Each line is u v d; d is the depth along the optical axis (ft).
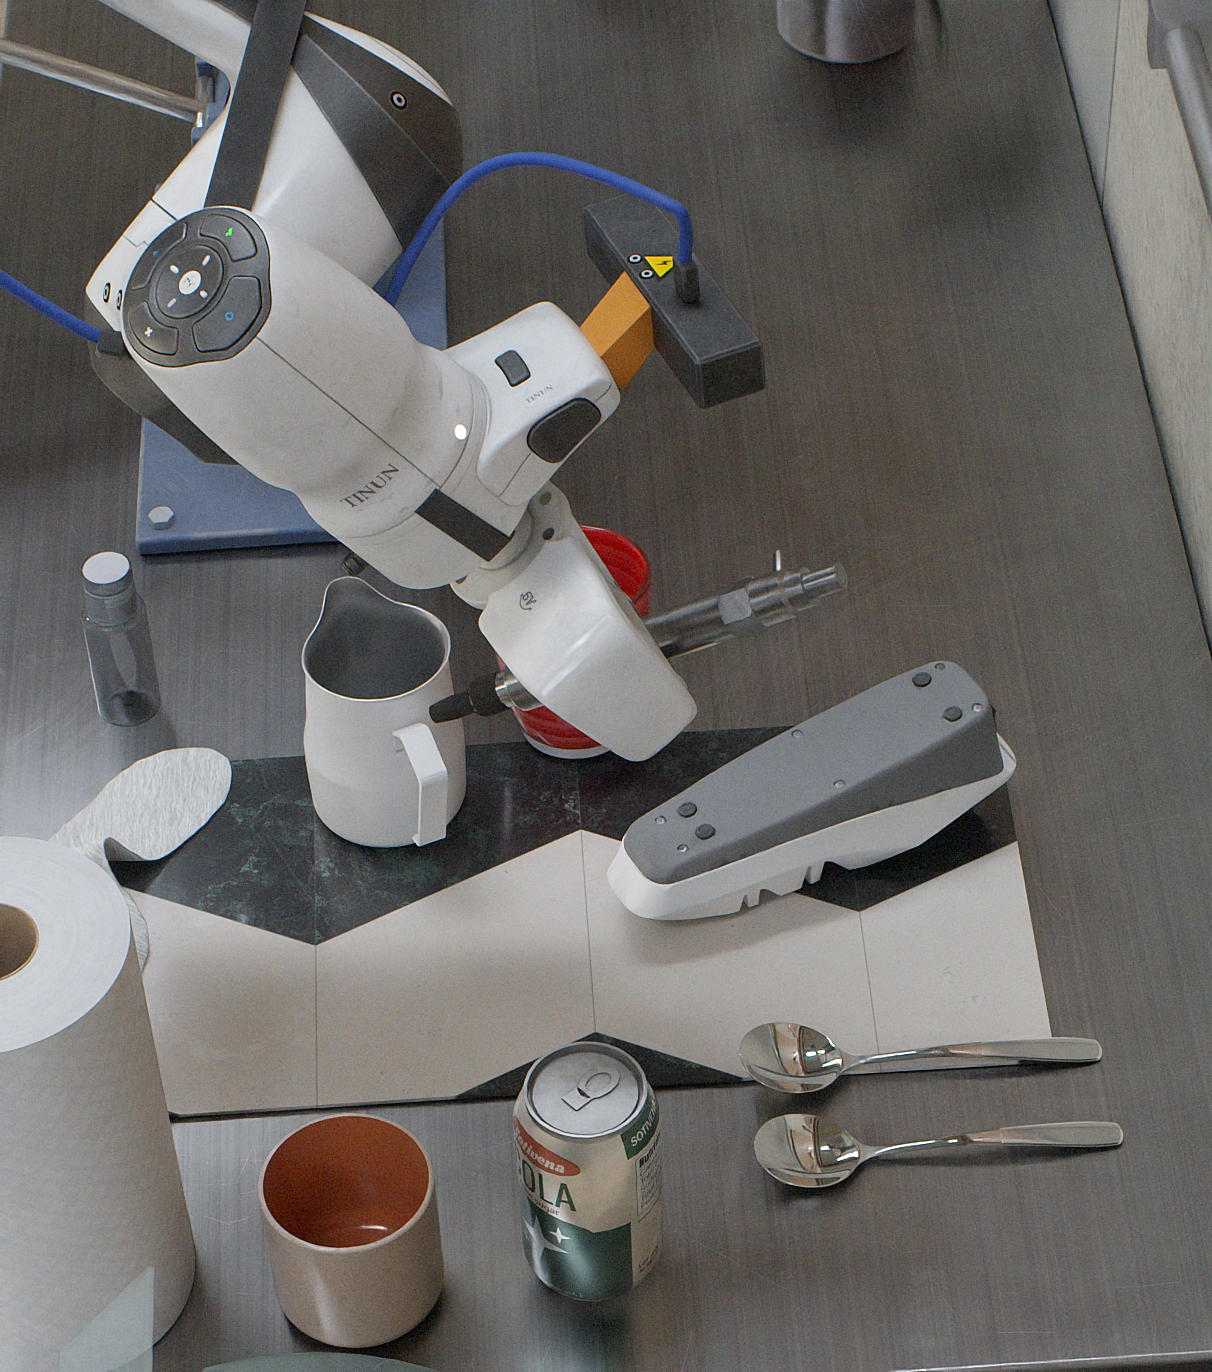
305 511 6.440
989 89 7.303
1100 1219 5.531
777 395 6.695
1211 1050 5.736
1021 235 7.000
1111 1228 5.520
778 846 5.759
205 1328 5.405
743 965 5.824
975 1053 5.689
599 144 7.178
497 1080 5.679
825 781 5.773
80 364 6.760
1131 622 6.327
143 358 4.448
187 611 6.340
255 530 6.411
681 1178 5.575
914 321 6.832
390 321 4.550
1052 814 6.044
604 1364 5.369
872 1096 5.673
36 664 6.261
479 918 5.884
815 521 6.481
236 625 6.317
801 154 7.158
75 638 6.300
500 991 5.790
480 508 4.724
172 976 5.809
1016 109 7.260
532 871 5.946
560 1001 5.777
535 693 4.814
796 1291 5.450
